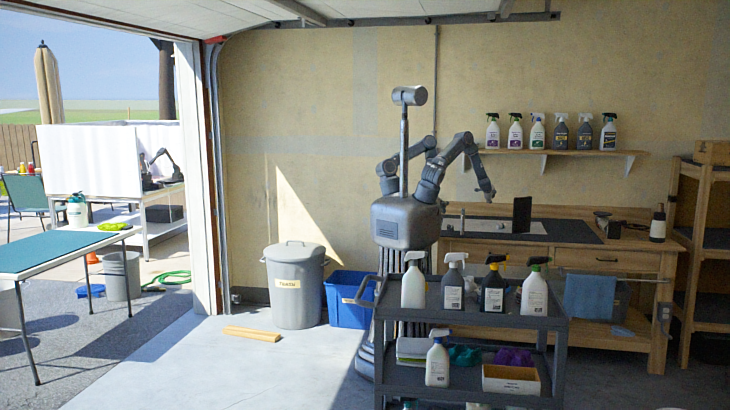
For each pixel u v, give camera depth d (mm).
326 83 4163
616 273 4041
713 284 3921
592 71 3791
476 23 3586
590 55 3773
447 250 3561
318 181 4337
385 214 3137
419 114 4076
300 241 4141
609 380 3390
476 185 4103
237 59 4259
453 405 2777
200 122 4074
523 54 3853
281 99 4257
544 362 2574
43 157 5796
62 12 2647
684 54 3665
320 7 3209
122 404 3144
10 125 11033
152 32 3401
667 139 3790
